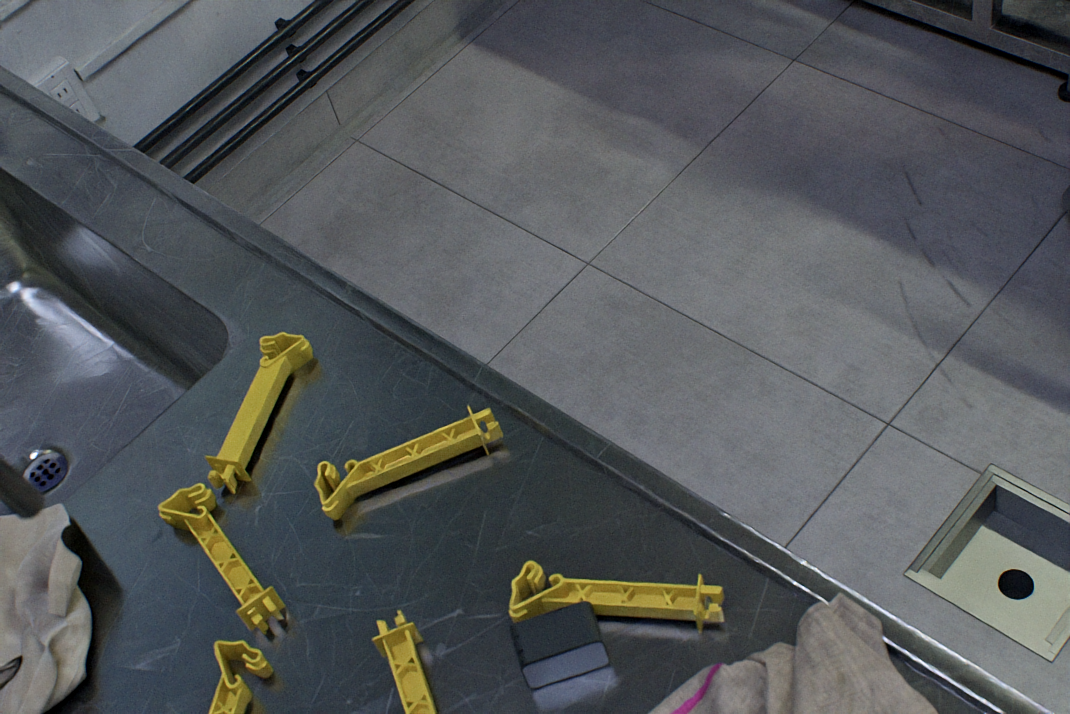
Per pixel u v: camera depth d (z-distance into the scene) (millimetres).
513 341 2361
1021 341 2166
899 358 2190
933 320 2222
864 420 2134
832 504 2056
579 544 1160
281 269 1425
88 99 2259
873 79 2578
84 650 1172
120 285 1597
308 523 1226
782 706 1013
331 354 1341
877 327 2235
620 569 1138
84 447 1651
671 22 2785
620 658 1090
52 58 2216
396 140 2727
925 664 1030
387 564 1184
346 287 1376
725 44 2714
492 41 2856
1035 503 1997
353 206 2637
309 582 1188
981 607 1917
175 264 1459
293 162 2708
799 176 2466
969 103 2495
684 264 2393
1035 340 2162
